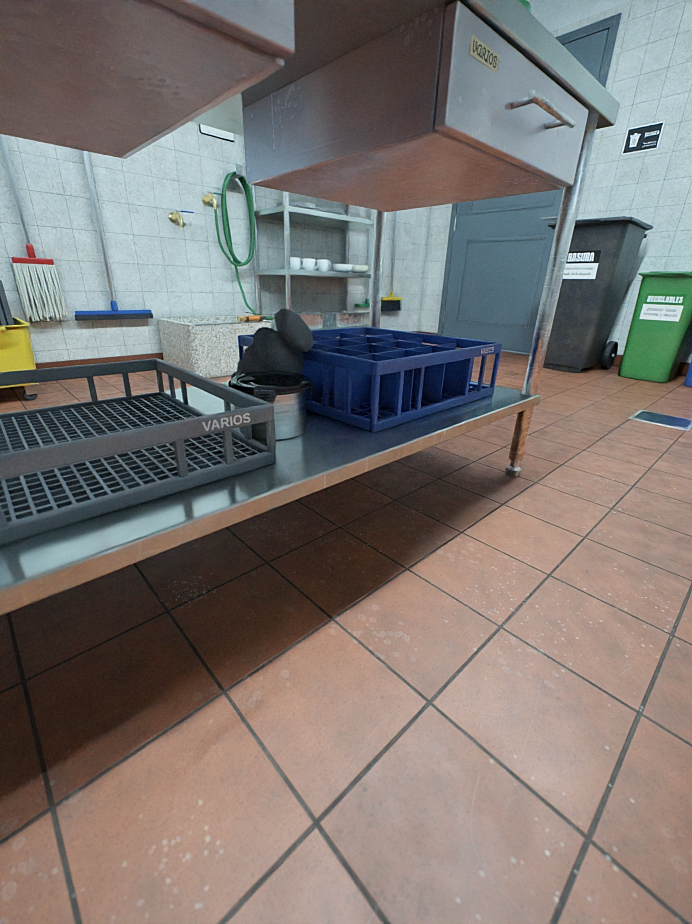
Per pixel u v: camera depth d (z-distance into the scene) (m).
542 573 0.808
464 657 0.620
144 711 0.529
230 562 0.814
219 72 0.431
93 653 0.609
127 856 0.396
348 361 0.800
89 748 0.486
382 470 1.239
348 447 0.731
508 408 1.020
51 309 2.092
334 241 3.227
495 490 1.136
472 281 3.719
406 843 0.411
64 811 0.428
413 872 0.391
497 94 0.616
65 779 0.455
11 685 0.558
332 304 3.408
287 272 2.566
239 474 0.617
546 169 0.775
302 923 0.358
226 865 0.392
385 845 0.409
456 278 3.825
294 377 0.805
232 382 0.735
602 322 2.673
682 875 0.394
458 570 0.810
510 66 0.616
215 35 0.368
